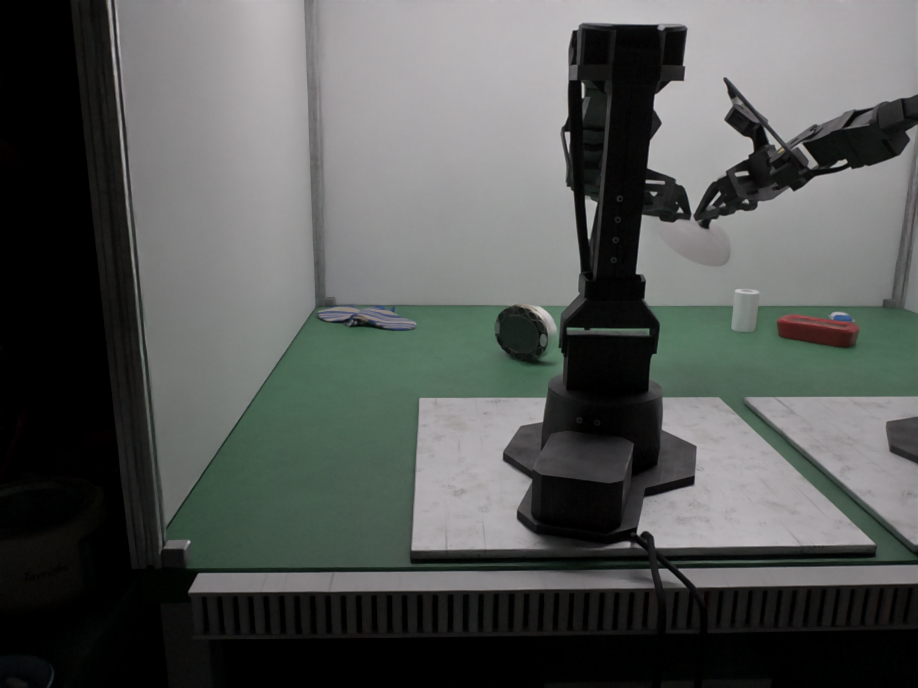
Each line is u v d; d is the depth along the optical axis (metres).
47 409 2.460
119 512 0.967
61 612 0.726
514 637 1.666
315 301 1.678
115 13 0.571
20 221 2.728
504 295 1.708
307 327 1.507
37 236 2.743
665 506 0.774
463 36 1.570
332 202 1.645
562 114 1.615
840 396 1.137
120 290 0.614
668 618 0.666
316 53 1.551
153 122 0.707
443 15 1.559
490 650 1.623
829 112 1.632
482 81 1.593
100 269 0.604
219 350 0.928
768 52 1.597
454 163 1.633
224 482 0.839
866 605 0.674
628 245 0.801
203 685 0.714
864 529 0.751
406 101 1.598
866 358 1.334
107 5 0.557
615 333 0.860
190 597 0.679
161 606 0.692
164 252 0.737
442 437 0.945
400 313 1.630
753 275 1.716
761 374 1.238
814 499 0.791
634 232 0.795
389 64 1.579
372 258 1.678
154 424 0.654
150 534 0.663
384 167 1.630
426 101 1.600
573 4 1.562
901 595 0.669
